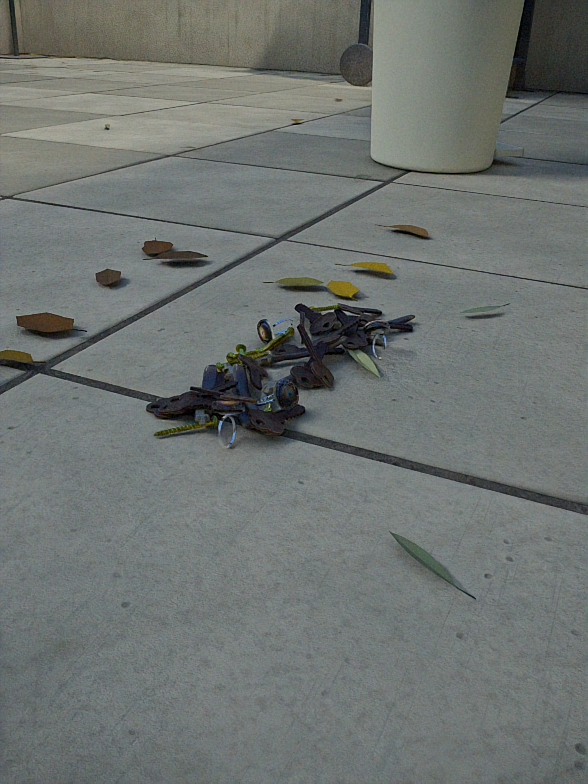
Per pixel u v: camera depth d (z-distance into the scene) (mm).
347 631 321
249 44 3581
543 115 2231
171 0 3653
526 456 457
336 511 399
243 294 699
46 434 459
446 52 1192
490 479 436
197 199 1044
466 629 325
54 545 365
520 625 328
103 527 379
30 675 293
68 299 671
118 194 1055
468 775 261
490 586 350
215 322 634
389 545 375
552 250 879
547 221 1011
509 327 650
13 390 509
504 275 792
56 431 462
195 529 381
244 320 640
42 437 455
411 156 1284
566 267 819
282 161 1341
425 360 580
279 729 275
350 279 751
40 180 1120
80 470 425
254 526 385
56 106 1965
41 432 461
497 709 287
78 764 259
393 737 274
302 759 264
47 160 1269
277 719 279
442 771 262
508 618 332
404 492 418
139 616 324
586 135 1852
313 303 685
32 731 270
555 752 270
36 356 560
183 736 271
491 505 409
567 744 274
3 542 365
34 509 390
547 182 1265
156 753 264
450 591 346
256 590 342
